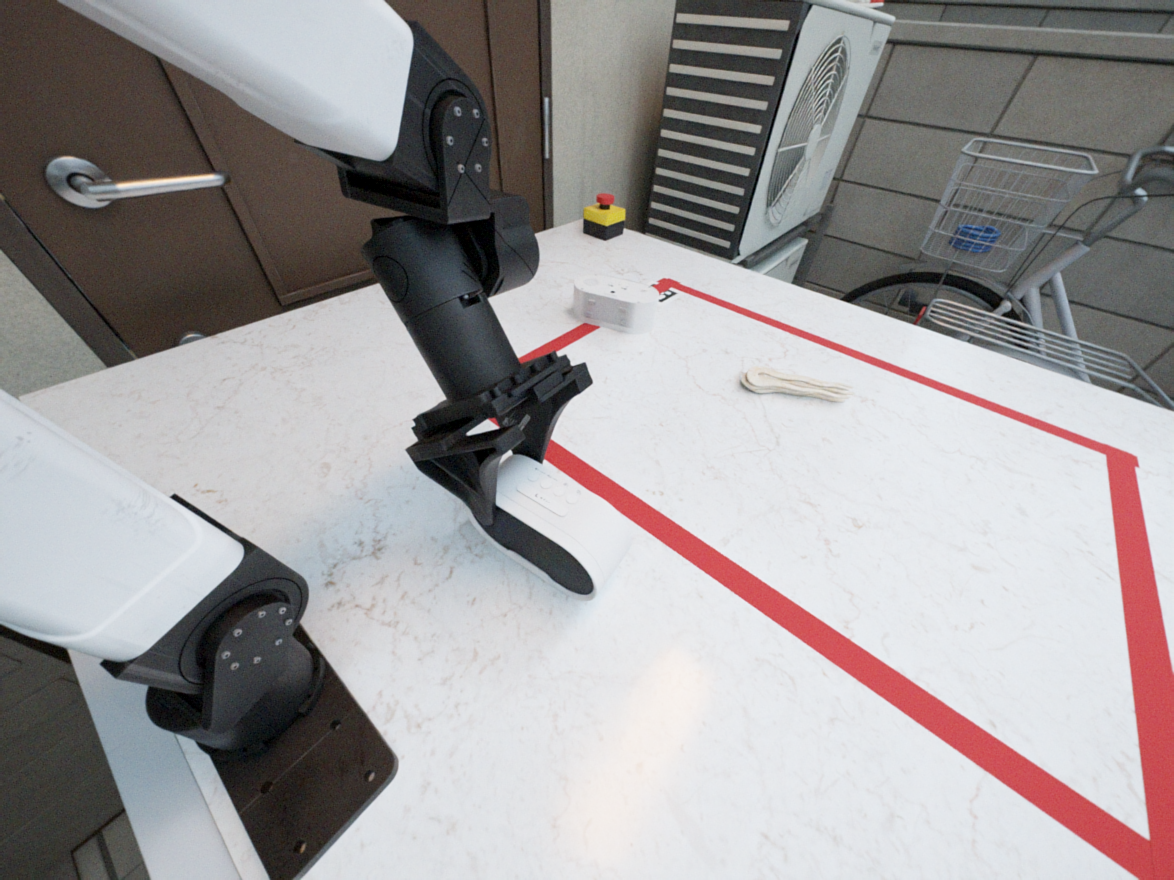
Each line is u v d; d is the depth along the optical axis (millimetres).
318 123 169
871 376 620
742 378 574
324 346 585
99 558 154
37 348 528
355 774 253
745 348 654
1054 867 252
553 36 864
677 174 1117
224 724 209
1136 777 287
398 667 305
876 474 476
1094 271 1379
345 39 162
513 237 304
